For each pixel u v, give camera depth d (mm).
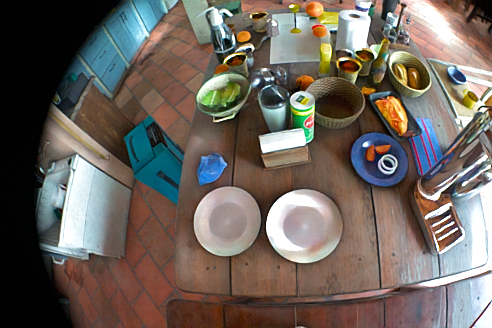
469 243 620
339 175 714
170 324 560
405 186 695
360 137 734
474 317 519
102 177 1215
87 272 1348
